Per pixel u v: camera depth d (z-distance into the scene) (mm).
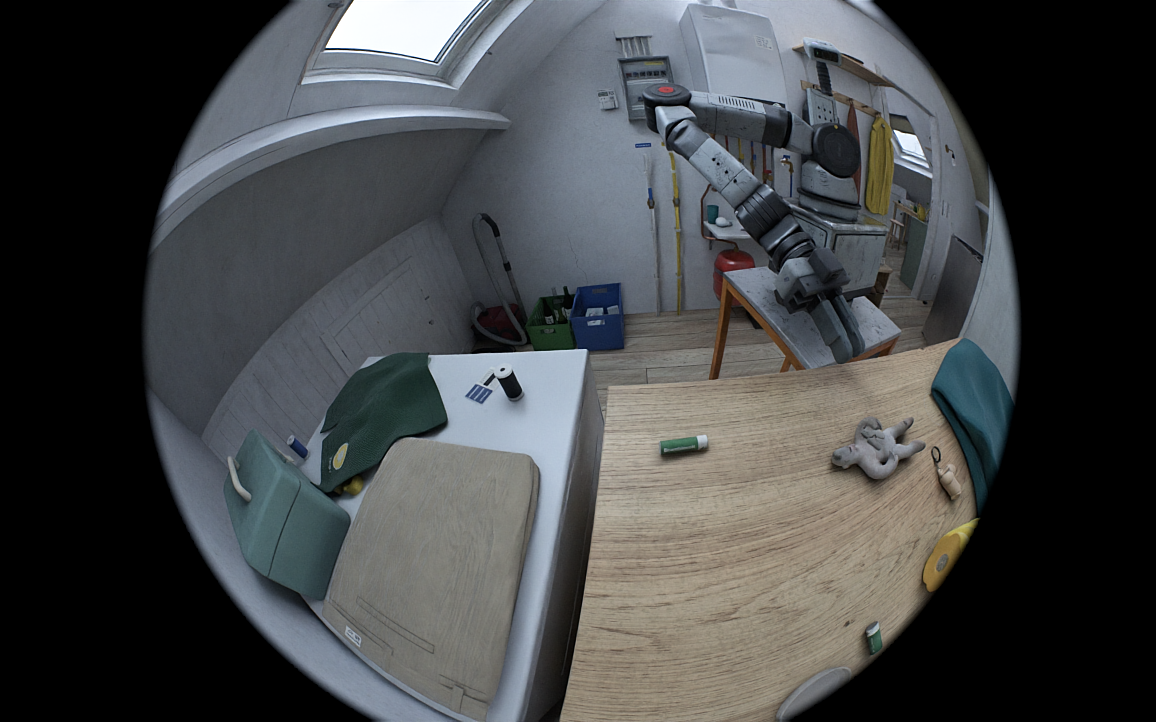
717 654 82
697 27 598
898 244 2039
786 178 1192
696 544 174
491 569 180
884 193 891
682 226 1542
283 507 134
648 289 1852
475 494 248
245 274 327
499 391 413
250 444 180
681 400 303
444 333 1704
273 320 551
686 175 1343
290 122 210
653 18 744
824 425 217
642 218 1554
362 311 1056
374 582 150
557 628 185
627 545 188
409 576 165
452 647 105
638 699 59
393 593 144
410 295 1401
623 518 210
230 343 325
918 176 1209
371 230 978
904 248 2114
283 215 394
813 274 237
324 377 823
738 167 310
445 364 494
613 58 962
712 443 250
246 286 348
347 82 286
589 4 664
